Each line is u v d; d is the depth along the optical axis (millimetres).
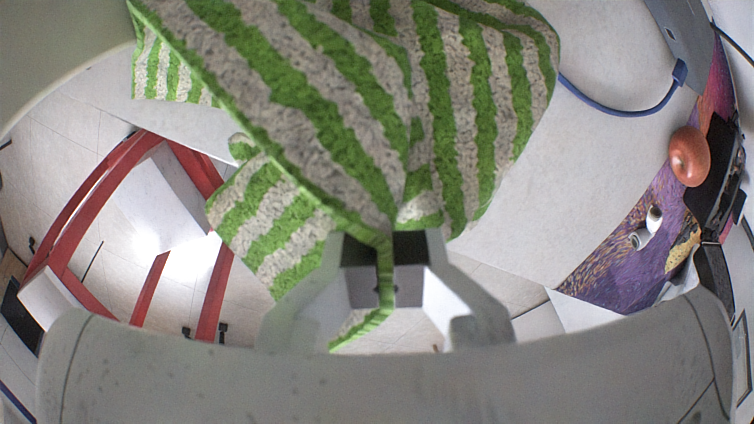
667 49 158
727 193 218
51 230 497
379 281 90
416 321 1761
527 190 241
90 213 400
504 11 130
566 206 256
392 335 1832
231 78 70
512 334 60
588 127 209
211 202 132
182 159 814
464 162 124
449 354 52
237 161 152
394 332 1812
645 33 154
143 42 114
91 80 149
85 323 54
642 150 225
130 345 51
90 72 145
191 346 54
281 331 66
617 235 292
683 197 267
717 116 177
